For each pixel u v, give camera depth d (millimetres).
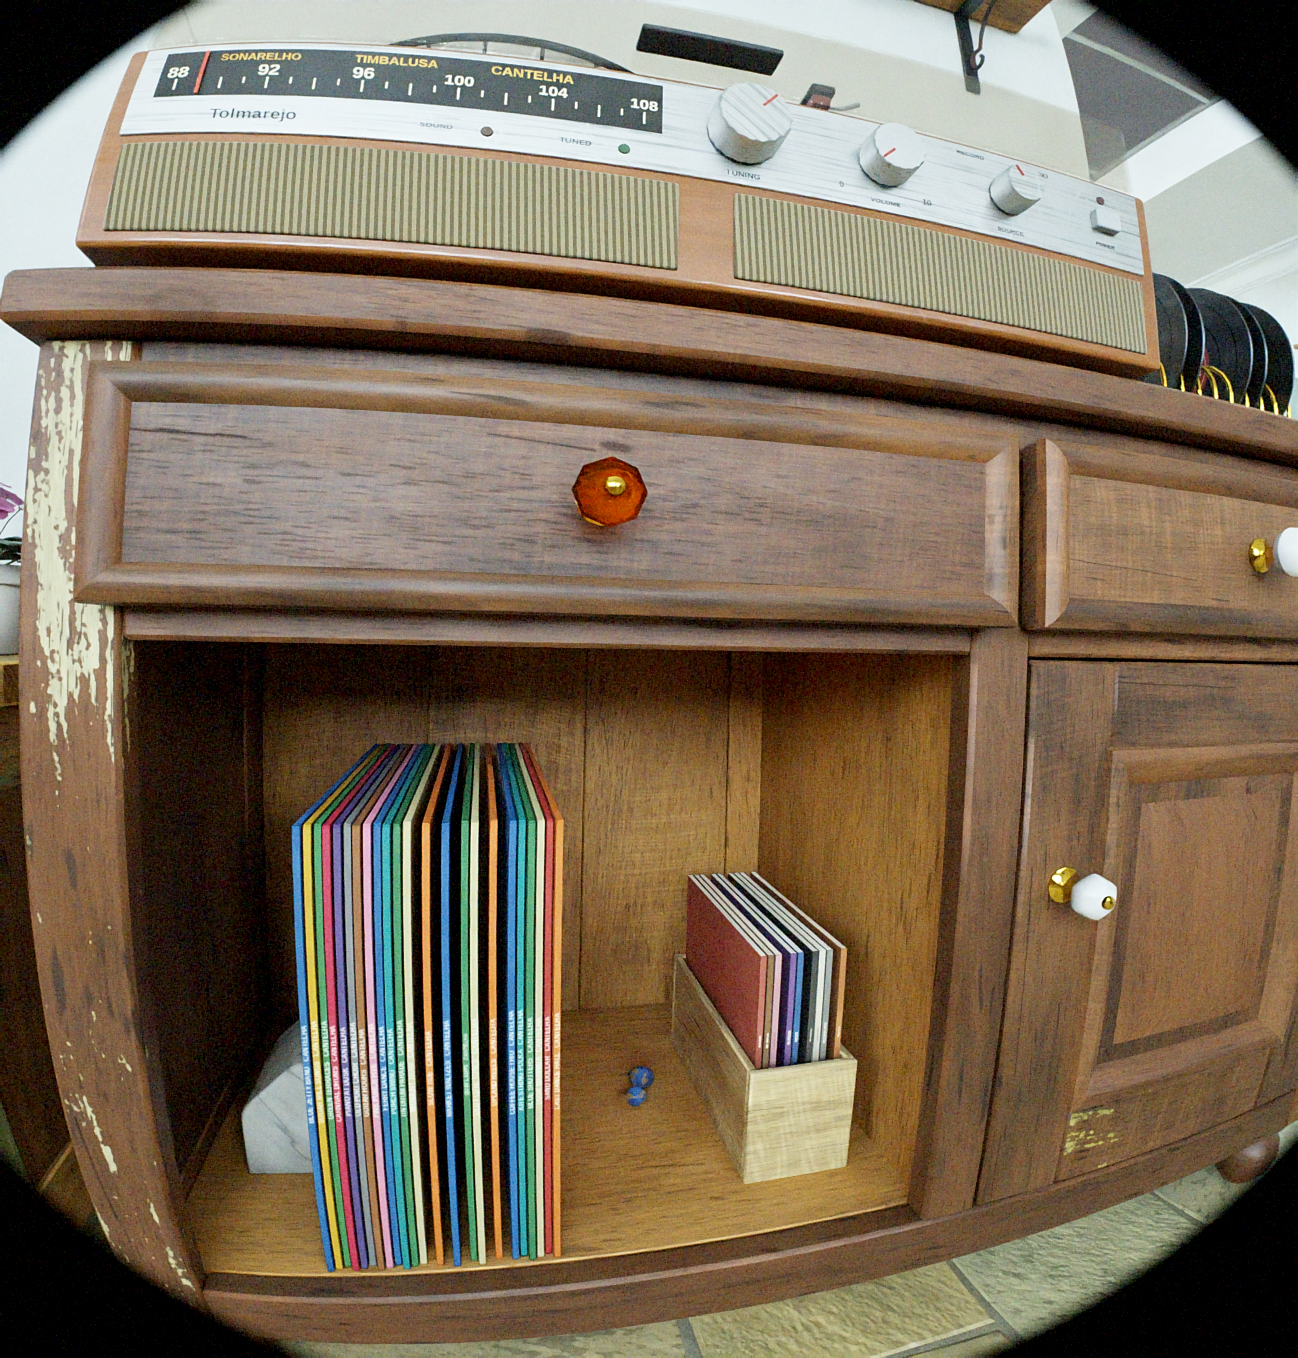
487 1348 440
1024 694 439
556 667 739
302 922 378
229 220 313
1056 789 446
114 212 300
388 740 706
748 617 374
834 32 827
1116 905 461
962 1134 441
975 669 432
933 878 481
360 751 701
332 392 326
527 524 353
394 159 328
